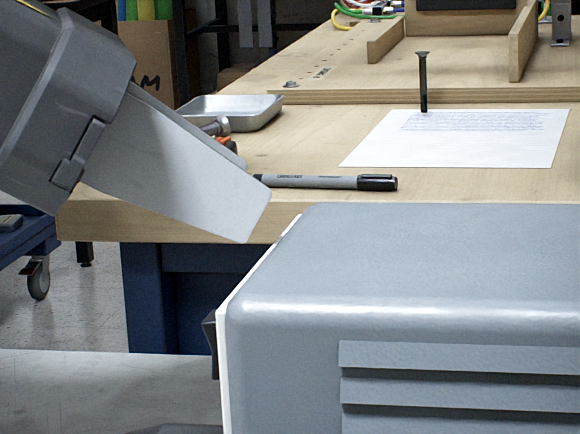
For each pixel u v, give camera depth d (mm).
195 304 1411
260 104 1700
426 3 2109
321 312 393
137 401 569
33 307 3579
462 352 384
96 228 1334
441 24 2126
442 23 2126
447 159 1403
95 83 415
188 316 1417
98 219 1332
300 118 1655
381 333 389
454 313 385
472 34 2120
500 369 382
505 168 1356
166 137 449
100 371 604
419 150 1450
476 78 1747
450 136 1509
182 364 607
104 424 548
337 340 392
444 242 442
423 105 1640
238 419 407
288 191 1312
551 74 1747
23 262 3980
